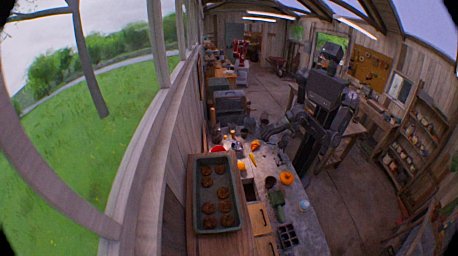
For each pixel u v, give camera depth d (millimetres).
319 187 1674
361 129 1348
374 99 2009
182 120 471
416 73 833
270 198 762
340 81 702
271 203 742
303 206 702
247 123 1206
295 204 754
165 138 318
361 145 2211
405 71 1082
